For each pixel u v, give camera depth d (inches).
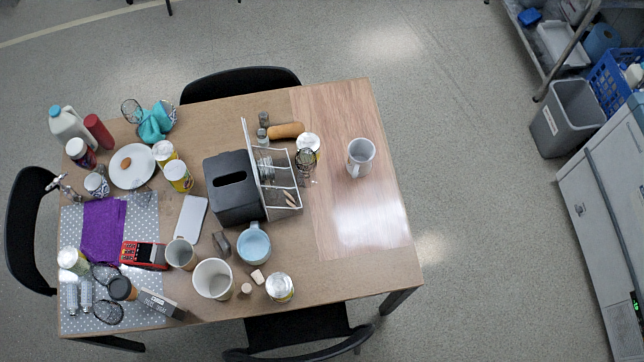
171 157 57.95
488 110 99.32
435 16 110.95
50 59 106.41
